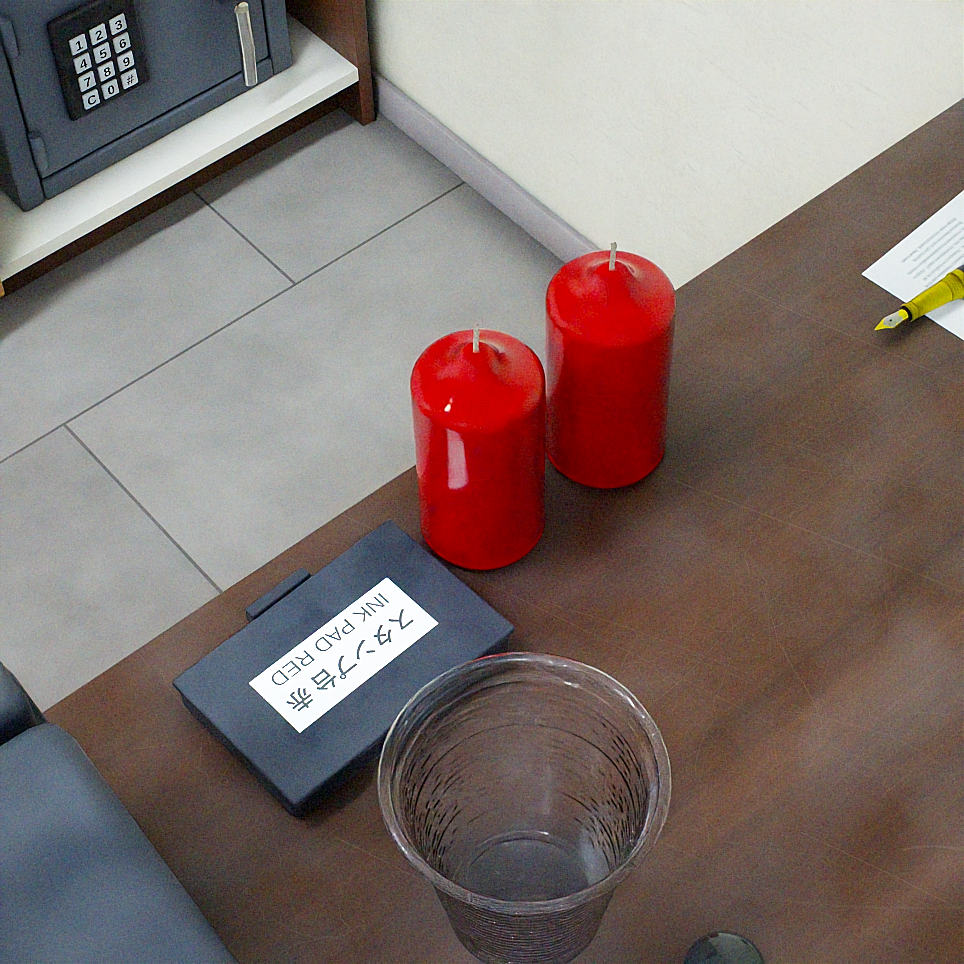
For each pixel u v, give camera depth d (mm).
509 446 725
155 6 2019
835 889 698
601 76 1896
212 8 2075
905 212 906
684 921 692
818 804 719
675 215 1925
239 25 2049
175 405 2023
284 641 749
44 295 2123
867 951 683
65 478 1967
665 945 686
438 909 696
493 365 716
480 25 2023
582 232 2087
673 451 822
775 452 821
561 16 1894
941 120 944
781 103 1696
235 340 2077
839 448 821
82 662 1832
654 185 1926
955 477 810
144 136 2121
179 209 2201
